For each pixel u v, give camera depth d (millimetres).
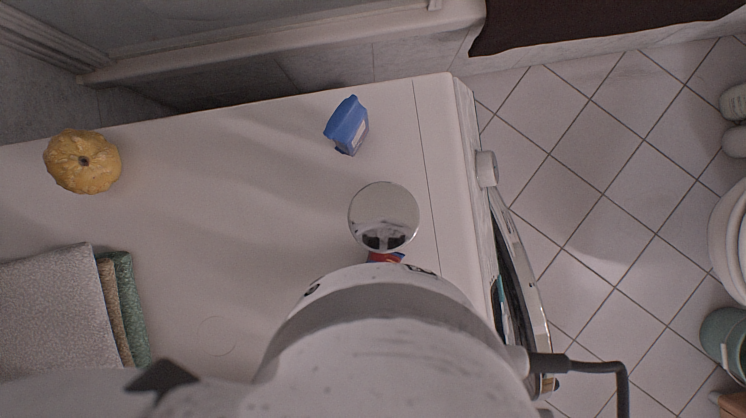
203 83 970
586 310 1302
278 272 464
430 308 109
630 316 1299
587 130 1280
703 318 1293
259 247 463
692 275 1289
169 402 68
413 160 455
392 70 1101
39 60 678
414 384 78
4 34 577
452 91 456
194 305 468
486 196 564
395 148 455
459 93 481
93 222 468
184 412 66
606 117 1277
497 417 75
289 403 73
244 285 466
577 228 1294
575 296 1302
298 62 929
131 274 458
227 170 461
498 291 550
